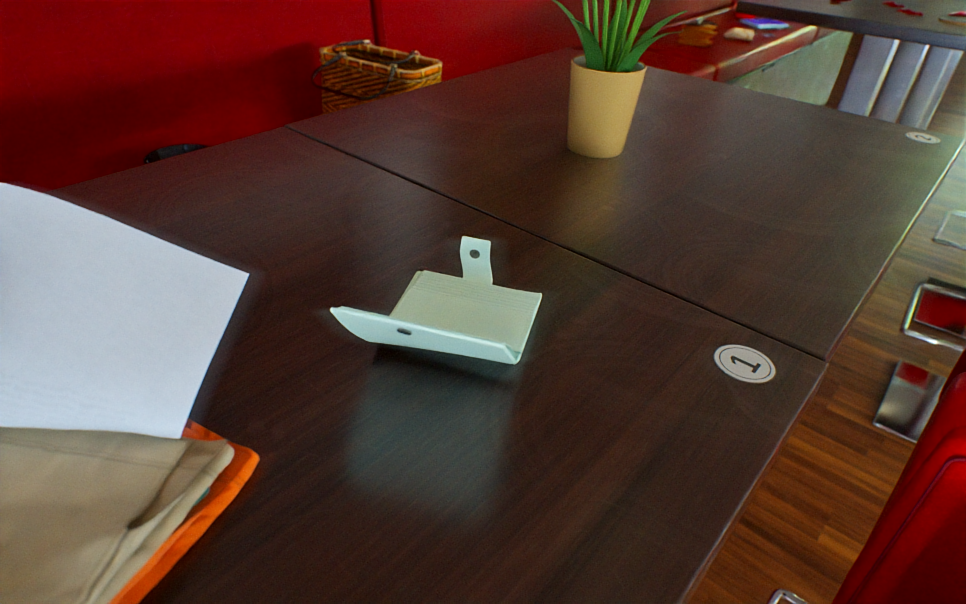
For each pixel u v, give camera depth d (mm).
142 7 1340
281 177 668
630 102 715
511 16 2231
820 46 3868
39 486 305
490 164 721
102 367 320
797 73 3725
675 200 663
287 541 314
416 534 321
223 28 1482
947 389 773
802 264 564
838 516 1613
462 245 503
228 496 330
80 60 1283
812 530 1575
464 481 350
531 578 304
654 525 332
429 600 293
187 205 606
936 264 2712
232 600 289
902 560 508
